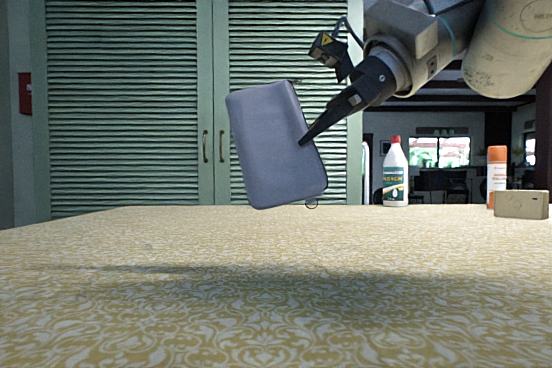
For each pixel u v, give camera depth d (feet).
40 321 0.899
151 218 3.221
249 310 0.969
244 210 4.006
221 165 5.364
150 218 3.222
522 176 29.947
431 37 1.429
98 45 5.286
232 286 1.185
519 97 26.685
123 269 1.412
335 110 1.486
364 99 1.418
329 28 5.309
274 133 1.607
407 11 1.468
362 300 1.046
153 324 0.878
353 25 5.300
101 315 0.937
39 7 5.241
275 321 0.894
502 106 30.627
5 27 7.218
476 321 0.890
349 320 0.899
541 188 7.711
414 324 0.873
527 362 0.692
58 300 1.054
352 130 5.363
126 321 0.897
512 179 31.060
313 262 1.520
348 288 1.160
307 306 0.998
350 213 3.635
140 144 5.360
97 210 5.428
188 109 5.349
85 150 5.353
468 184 32.999
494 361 0.696
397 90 1.628
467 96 26.641
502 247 1.838
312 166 1.505
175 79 5.341
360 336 0.808
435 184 32.932
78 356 0.721
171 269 1.410
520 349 0.744
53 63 5.286
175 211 3.904
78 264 1.496
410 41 1.432
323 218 3.188
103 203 5.379
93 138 5.352
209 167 5.363
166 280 1.257
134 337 0.806
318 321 0.893
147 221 2.996
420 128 32.678
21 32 7.305
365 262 1.518
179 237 2.176
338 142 5.414
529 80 1.499
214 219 3.130
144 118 5.383
